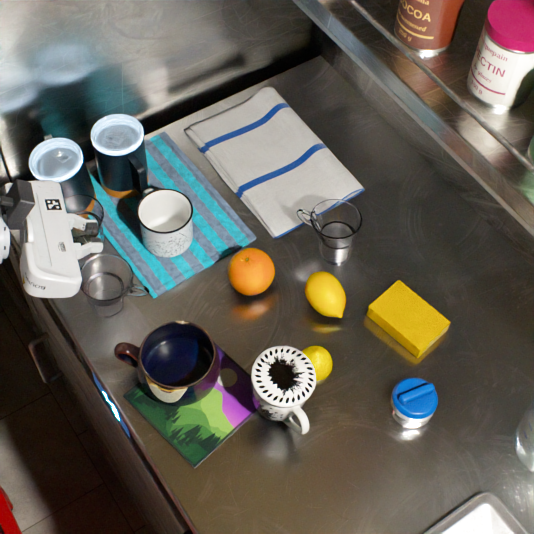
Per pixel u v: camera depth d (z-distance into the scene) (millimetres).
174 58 1491
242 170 1513
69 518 2062
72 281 1172
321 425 1257
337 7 1111
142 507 1769
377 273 1410
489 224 1472
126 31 1379
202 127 1567
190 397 1233
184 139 1559
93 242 1243
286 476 1212
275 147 1549
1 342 2322
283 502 1190
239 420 1254
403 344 1330
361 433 1252
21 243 1220
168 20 1416
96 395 1486
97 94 1445
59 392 2246
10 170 1456
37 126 1418
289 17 1591
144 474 1419
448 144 1020
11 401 2227
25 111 1378
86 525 2054
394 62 1058
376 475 1217
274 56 1650
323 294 1324
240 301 1371
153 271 1392
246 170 1513
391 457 1233
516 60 953
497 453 1242
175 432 1240
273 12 1555
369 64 1085
